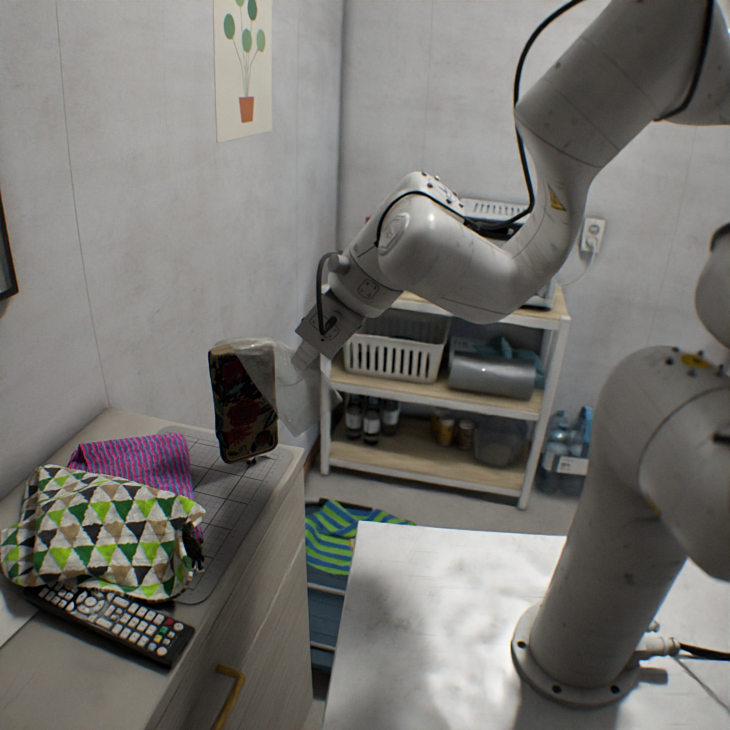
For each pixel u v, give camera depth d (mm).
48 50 597
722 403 276
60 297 724
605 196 1768
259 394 696
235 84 1102
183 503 599
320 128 1690
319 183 1775
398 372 1916
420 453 2123
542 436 1820
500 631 488
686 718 392
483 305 475
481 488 1982
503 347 1971
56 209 683
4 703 405
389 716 408
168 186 944
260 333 1492
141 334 943
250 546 627
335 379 1930
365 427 2126
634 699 413
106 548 538
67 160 683
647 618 373
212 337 1218
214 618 543
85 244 757
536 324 1653
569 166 370
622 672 430
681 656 450
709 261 304
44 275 684
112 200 799
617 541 349
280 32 1262
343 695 425
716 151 1595
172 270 1011
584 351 2040
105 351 847
